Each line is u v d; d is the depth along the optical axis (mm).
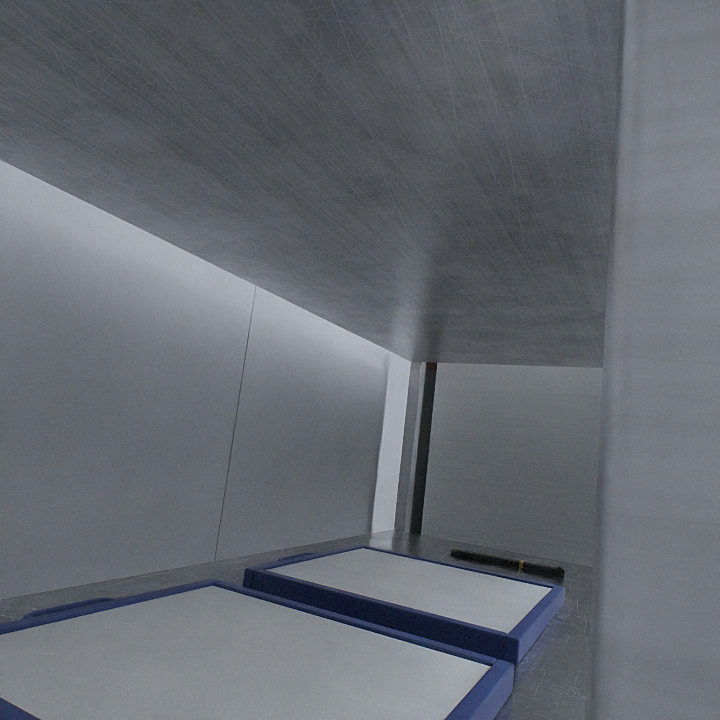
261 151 436
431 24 288
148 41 326
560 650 560
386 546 1049
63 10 309
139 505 743
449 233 553
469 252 597
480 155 405
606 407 58
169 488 788
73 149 470
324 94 356
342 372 1207
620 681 52
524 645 527
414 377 1343
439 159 417
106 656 376
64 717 294
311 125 392
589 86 320
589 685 55
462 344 1078
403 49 308
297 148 426
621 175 62
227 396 888
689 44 60
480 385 1449
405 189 471
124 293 712
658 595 52
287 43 314
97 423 683
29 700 307
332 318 986
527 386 1393
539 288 689
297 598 618
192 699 330
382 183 465
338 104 365
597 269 603
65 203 639
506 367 1427
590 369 1333
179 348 796
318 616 516
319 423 1131
